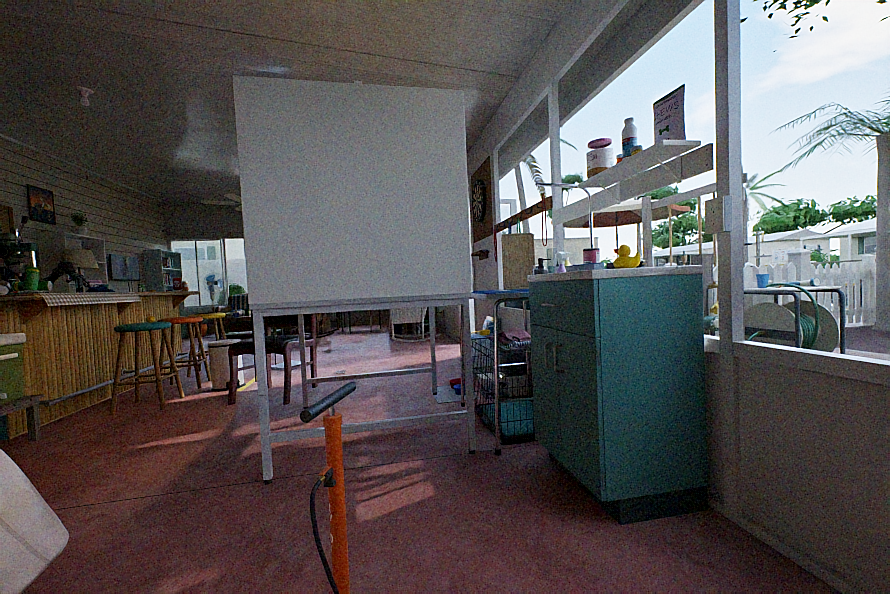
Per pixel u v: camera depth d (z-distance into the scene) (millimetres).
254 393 3304
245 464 1935
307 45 2663
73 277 3401
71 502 1663
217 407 2945
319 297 1732
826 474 1051
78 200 5852
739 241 1274
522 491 1562
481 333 3492
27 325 2641
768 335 2557
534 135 2809
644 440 1331
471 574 1132
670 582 1073
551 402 1649
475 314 4549
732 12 1244
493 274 3816
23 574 1090
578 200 2141
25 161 5017
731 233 1267
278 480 1752
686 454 1363
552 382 1629
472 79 2990
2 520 1032
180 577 1183
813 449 1078
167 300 4379
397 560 1204
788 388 1133
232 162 5334
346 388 976
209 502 1598
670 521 1334
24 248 2907
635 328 1313
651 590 1048
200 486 1736
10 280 4669
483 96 3239
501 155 3531
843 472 1013
